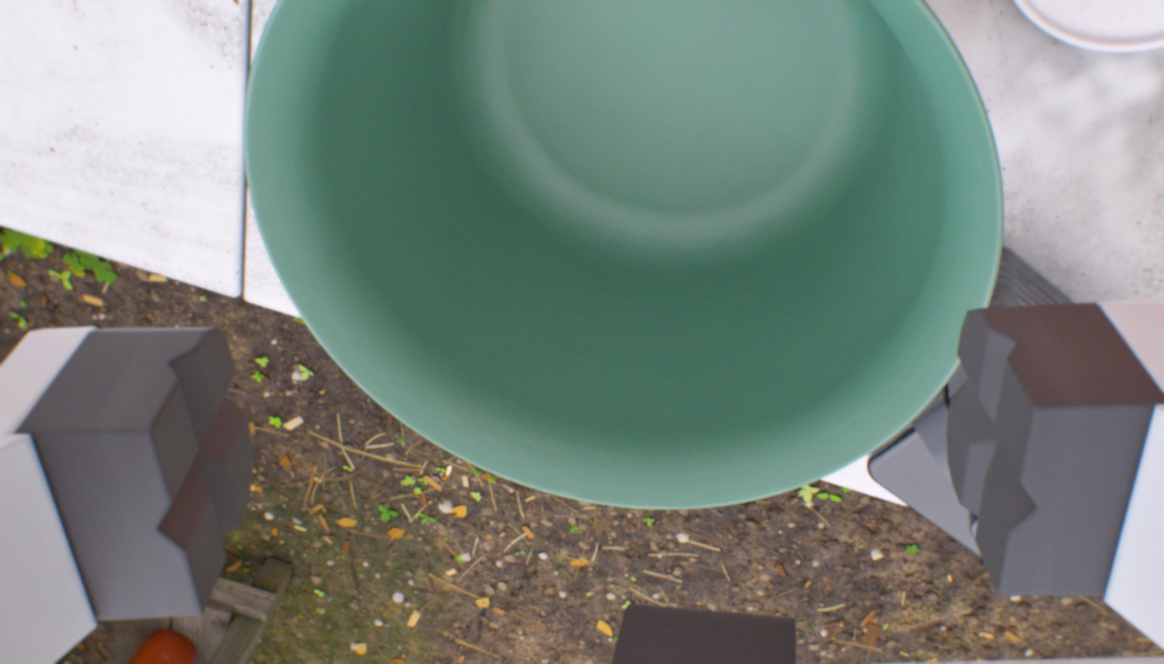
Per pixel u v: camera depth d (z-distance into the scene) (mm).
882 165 497
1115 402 80
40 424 81
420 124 513
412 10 470
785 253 545
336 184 462
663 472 495
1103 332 88
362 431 1804
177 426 86
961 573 1742
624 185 566
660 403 517
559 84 539
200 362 91
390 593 2046
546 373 524
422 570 1988
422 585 2013
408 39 482
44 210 655
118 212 646
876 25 480
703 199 562
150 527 85
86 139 619
